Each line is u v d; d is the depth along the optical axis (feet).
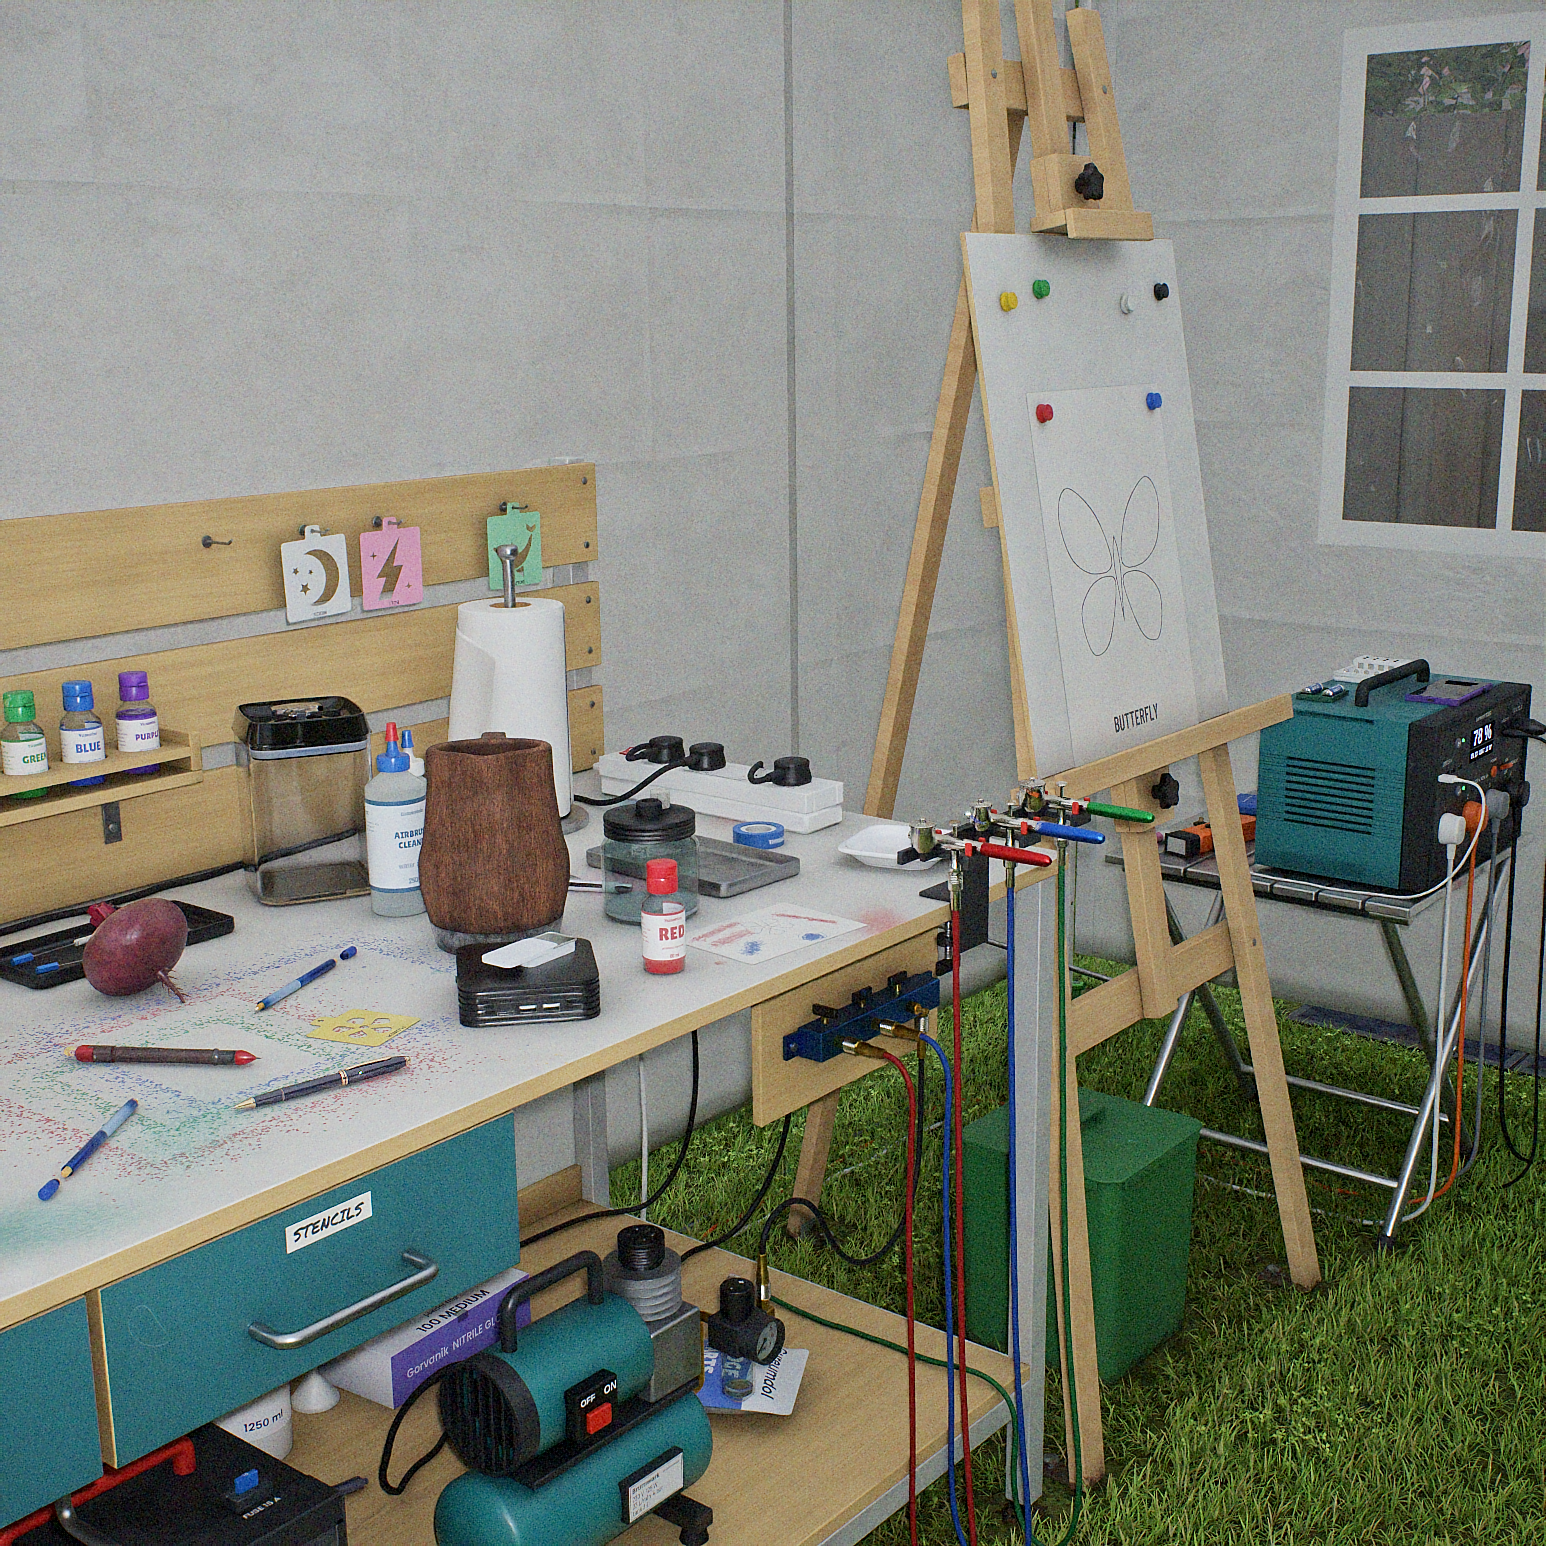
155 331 6.862
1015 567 7.114
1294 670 11.086
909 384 10.336
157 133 6.763
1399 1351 8.209
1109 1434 7.630
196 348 6.997
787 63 9.241
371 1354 6.735
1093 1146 8.094
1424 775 8.628
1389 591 10.666
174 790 6.350
